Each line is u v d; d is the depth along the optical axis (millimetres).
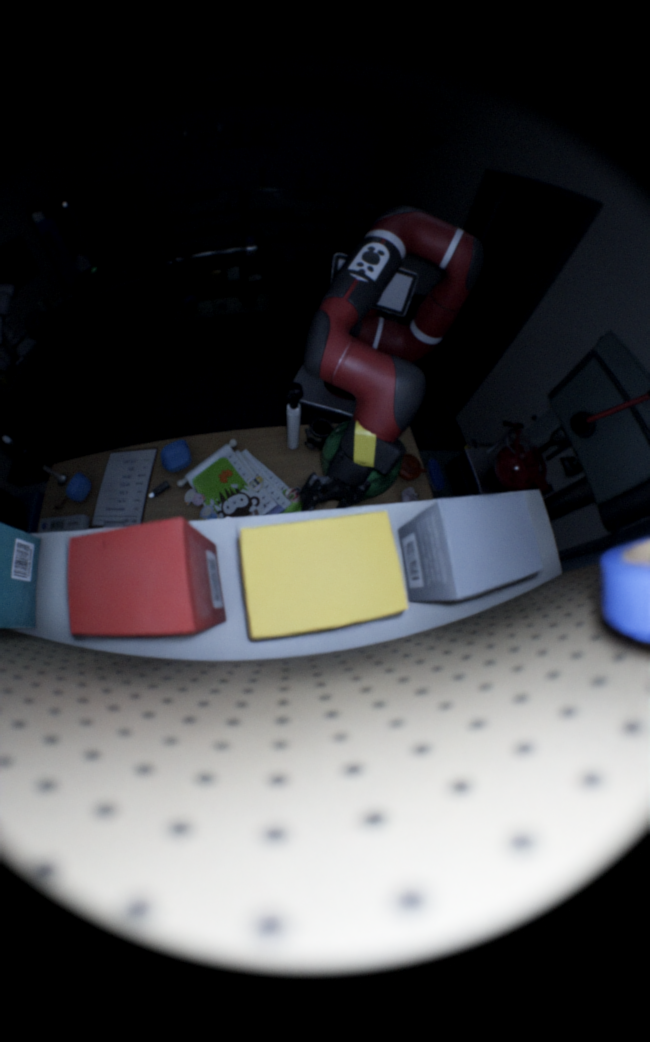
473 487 987
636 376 229
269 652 240
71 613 143
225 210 2051
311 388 997
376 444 385
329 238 2683
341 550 205
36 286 1040
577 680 51
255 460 778
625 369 254
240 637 243
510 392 1306
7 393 913
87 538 168
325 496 473
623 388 282
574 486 548
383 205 1806
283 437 816
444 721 71
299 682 158
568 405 478
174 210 1839
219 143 987
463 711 73
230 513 700
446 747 54
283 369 2160
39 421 1302
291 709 112
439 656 157
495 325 2845
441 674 122
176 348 2241
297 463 785
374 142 1120
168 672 175
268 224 2462
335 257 510
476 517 204
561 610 140
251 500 719
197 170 1334
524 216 1251
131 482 715
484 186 614
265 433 817
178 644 232
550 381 955
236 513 700
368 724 85
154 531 177
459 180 741
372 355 315
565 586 208
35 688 73
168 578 166
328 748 70
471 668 115
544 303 779
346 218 2447
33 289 1021
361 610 189
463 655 142
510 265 1942
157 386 2017
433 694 99
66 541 254
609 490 380
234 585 263
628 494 337
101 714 76
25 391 1080
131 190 1086
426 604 270
